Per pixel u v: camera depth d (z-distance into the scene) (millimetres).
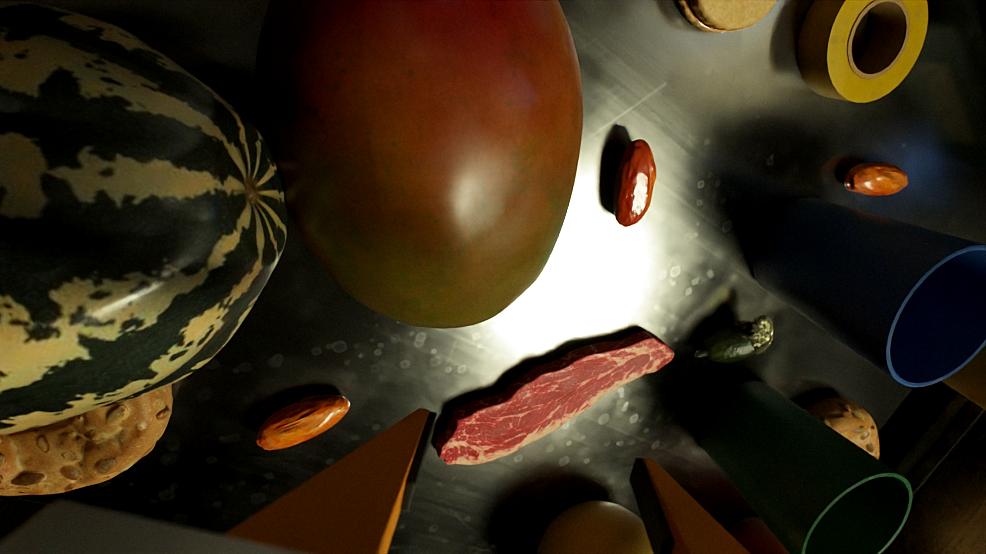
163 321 142
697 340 355
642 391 356
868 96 302
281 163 174
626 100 282
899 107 337
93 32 146
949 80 341
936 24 323
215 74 224
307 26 158
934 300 304
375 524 98
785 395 400
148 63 148
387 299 194
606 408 352
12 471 230
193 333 153
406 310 199
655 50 277
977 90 351
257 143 166
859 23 307
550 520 372
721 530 122
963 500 451
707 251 332
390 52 154
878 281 265
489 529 358
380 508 103
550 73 174
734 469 349
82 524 61
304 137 163
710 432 371
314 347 278
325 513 98
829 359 400
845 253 285
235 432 282
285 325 270
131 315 134
